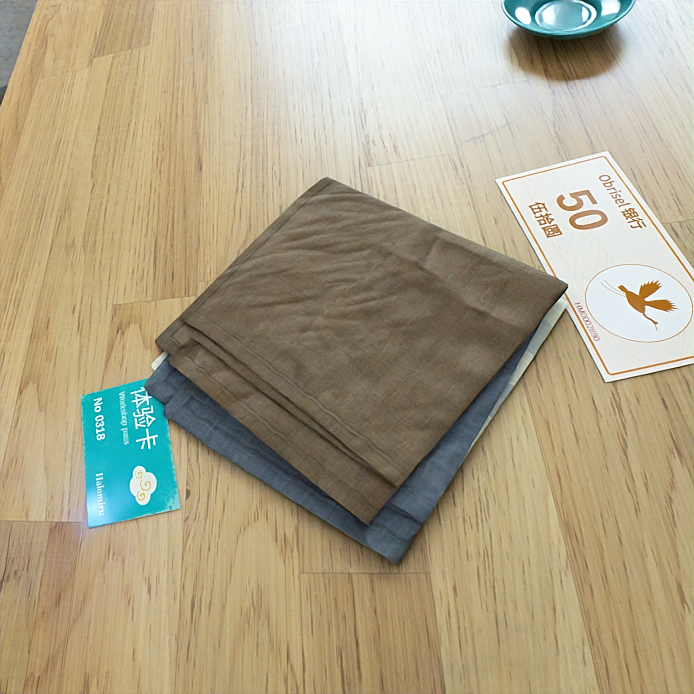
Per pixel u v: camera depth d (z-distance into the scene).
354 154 0.507
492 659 0.285
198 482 0.386
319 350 0.399
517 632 0.288
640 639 0.269
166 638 0.338
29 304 0.523
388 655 0.300
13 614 0.372
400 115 0.517
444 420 0.348
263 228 0.492
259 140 0.553
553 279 0.374
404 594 0.314
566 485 0.319
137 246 0.523
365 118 0.527
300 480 0.362
